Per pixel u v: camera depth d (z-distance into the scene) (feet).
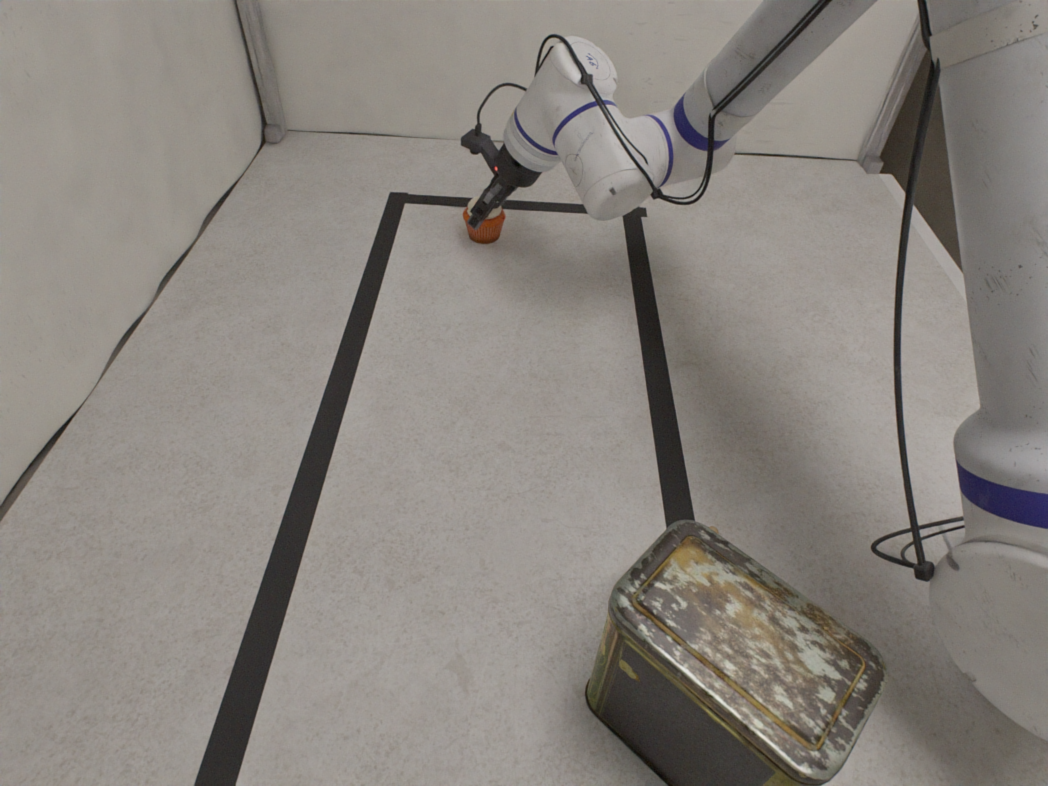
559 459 2.744
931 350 3.316
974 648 1.668
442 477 2.657
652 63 4.349
